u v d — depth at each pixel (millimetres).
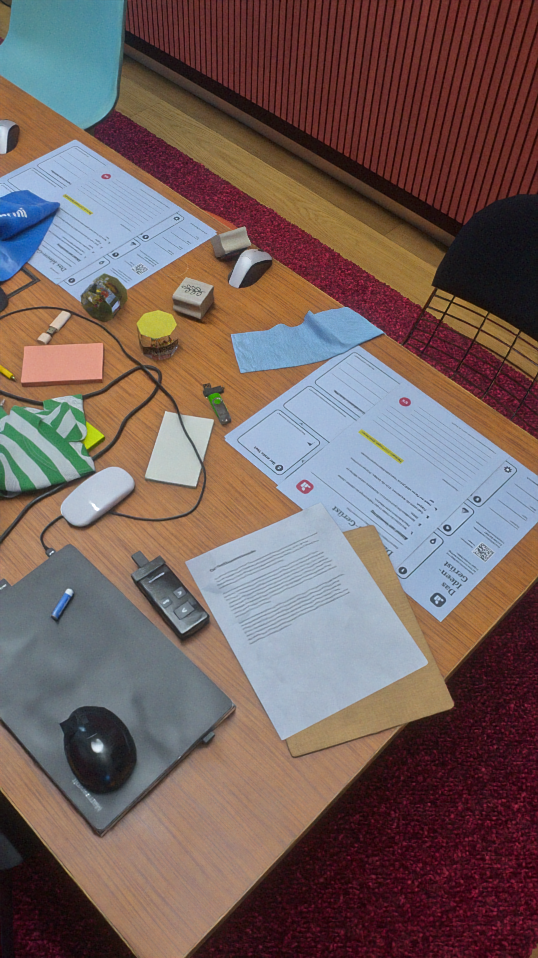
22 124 1729
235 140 3009
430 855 1615
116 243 1513
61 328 1386
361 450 1258
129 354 1358
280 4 2463
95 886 899
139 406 1287
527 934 1538
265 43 2601
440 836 1635
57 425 1232
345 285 2556
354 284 2554
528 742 1749
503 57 2040
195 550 1150
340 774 980
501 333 2481
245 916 1542
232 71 2776
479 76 2120
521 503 1214
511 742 1754
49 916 1527
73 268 1470
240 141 3007
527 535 1183
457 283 1578
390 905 1560
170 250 1509
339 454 1252
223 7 2629
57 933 1510
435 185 2439
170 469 1219
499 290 1545
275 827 943
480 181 2314
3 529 1158
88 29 2282
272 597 1107
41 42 2384
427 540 1171
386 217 2781
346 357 1370
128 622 1061
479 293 1570
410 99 2321
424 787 1692
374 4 2219
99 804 931
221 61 2786
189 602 1079
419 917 1551
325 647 1069
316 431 1277
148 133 2988
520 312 1541
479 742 1752
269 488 1214
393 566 1144
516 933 1539
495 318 2518
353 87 2443
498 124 2168
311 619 1091
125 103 3128
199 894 899
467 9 2035
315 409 1303
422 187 2480
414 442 1271
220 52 2763
